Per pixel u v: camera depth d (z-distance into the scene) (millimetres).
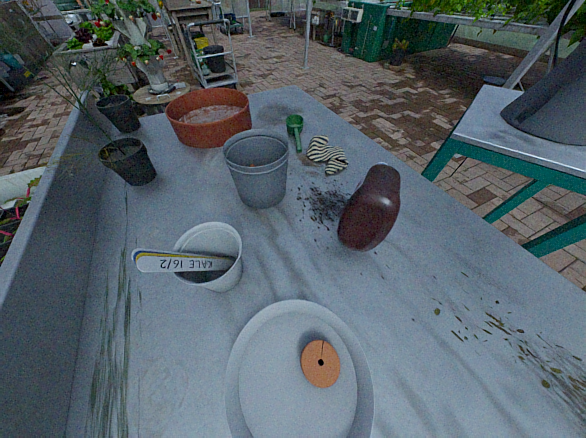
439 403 219
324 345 237
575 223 506
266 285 305
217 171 479
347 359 243
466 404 218
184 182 458
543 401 217
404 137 2057
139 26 1638
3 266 228
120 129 592
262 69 3530
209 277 314
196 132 503
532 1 1969
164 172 483
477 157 544
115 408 224
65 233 310
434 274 307
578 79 450
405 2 3083
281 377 234
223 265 292
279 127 598
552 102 487
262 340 258
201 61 2690
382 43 3397
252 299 293
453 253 328
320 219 380
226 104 662
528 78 2906
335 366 225
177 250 261
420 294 290
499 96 672
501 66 3247
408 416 213
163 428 214
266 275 315
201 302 293
